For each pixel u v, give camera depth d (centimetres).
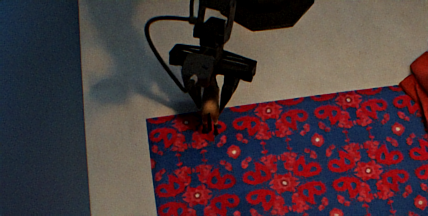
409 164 119.8
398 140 122.0
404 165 119.7
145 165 118.1
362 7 136.1
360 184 117.7
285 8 134.0
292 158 119.5
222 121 122.5
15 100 73.2
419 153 120.9
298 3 134.7
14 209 66.7
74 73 117.7
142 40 130.4
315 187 117.1
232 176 117.5
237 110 123.7
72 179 101.4
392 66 129.6
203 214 114.1
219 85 126.2
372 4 136.6
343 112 124.3
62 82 104.5
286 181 117.4
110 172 117.2
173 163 118.3
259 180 117.4
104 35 130.8
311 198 116.1
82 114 120.5
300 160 119.4
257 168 118.4
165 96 124.7
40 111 85.5
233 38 131.3
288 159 119.4
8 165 66.8
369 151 120.7
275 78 127.3
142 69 127.3
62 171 94.5
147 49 129.5
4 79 69.6
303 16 134.4
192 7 104.2
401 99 126.0
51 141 89.8
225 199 115.5
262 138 121.2
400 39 132.7
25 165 73.8
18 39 78.3
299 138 121.4
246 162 118.9
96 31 131.2
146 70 127.2
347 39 132.2
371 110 124.7
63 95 103.8
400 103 125.6
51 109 92.8
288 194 116.3
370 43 131.9
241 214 114.4
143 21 132.6
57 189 89.3
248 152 119.8
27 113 78.1
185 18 102.1
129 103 123.8
